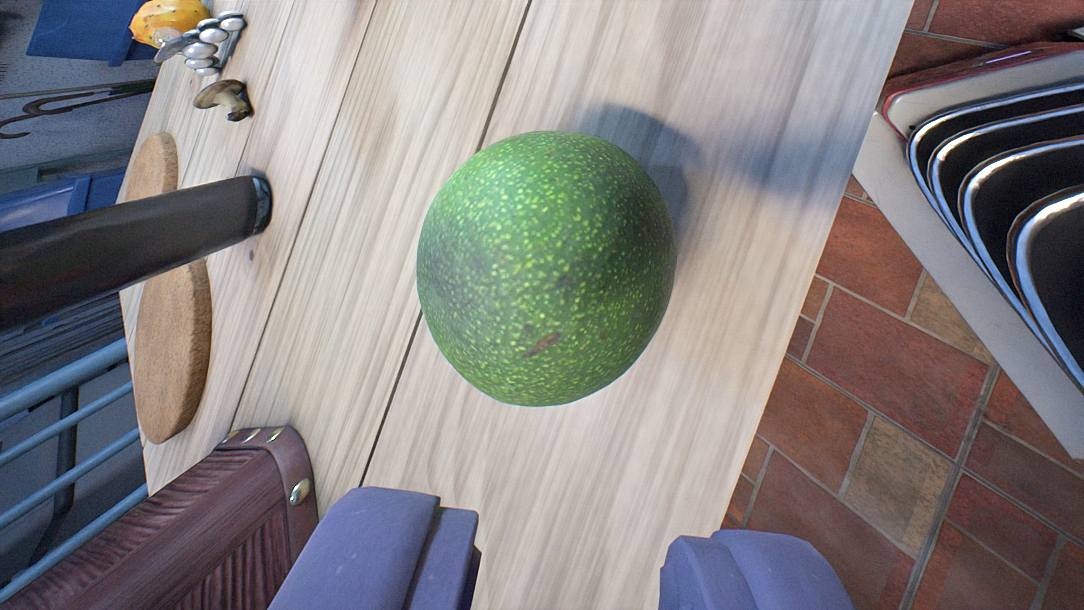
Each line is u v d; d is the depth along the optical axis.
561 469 0.124
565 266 0.062
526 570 0.125
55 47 1.052
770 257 0.103
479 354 0.058
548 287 0.060
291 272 0.241
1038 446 0.512
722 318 0.107
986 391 0.547
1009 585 0.505
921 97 0.479
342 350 0.198
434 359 0.163
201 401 0.278
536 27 0.164
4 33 1.449
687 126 0.122
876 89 0.097
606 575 0.111
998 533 0.518
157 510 0.186
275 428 0.216
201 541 0.164
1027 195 0.274
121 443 0.369
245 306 0.267
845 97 0.100
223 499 0.177
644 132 0.129
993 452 0.532
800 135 0.104
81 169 1.726
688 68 0.125
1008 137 0.345
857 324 0.633
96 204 1.123
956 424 0.555
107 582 0.151
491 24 0.180
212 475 0.197
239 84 0.337
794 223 0.102
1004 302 0.452
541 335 0.058
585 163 0.082
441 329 0.063
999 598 0.508
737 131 0.113
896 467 0.580
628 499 0.112
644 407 0.114
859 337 0.629
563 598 0.117
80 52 1.093
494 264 0.061
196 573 0.157
